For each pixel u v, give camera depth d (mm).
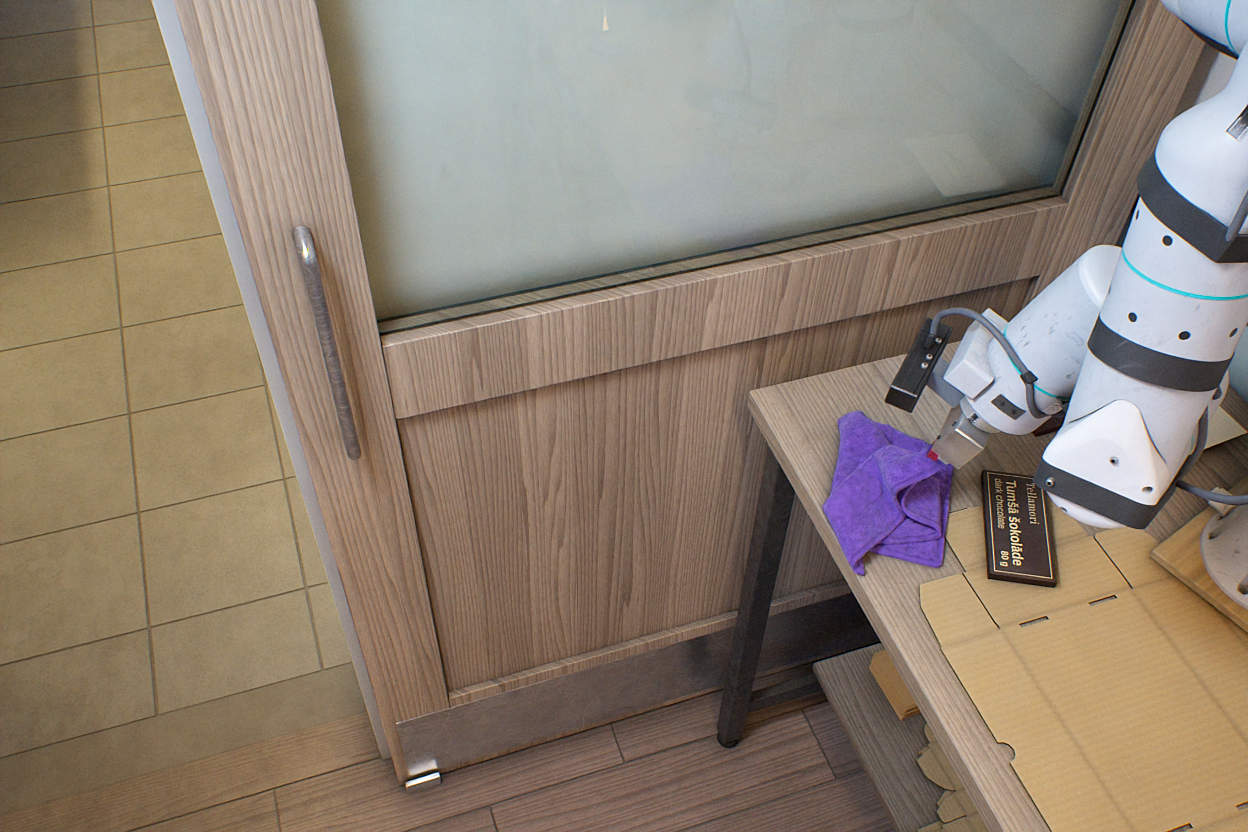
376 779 2028
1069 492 977
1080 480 968
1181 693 1165
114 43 3616
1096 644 1200
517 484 1524
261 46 962
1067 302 1030
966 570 1258
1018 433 1147
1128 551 1282
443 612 1685
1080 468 963
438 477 1460
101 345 2724
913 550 1272
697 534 1761
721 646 2030
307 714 2109
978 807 1106
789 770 2064
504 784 2029
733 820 1999
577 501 1596
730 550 1827
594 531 1663
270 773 2029
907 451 1289
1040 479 990
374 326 1227
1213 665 1188
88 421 2564
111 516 2392
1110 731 1134
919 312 1542
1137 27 1280
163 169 3189
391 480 1416
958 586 1243
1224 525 1257
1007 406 1119
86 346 2720
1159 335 871
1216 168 784
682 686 2093
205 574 2303
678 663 2022
